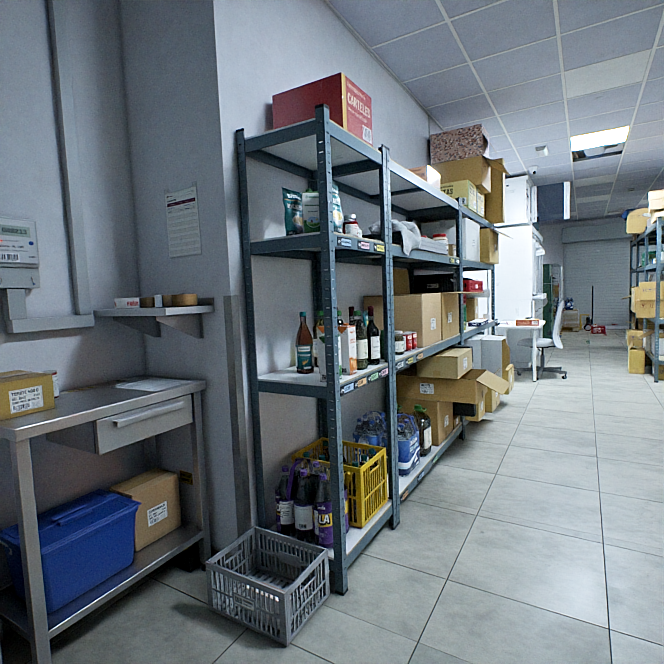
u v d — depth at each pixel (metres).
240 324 1.905
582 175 6.776
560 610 1.665
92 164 1.948
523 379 5.791
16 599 1.560
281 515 1.957
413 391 3.100
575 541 2.107
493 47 3.052
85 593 1.577
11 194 1.674
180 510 2.022
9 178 1.668
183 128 1.905
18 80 1.692
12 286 1.625
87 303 1.892
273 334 2.108
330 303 1.696
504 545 2.097
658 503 2.434
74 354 1.885
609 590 1.762
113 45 2.031
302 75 2.309
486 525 2.279
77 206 1.852
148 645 1.575
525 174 6.577
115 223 2.046
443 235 3.227
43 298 1.775
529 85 3.654
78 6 1.890
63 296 1.843
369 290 3.047
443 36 2.895
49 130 1.791
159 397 1.727
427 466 2.767
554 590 1.775
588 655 1.459
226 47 1.820
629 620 1.602
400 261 3.478
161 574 1.980
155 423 1.721
